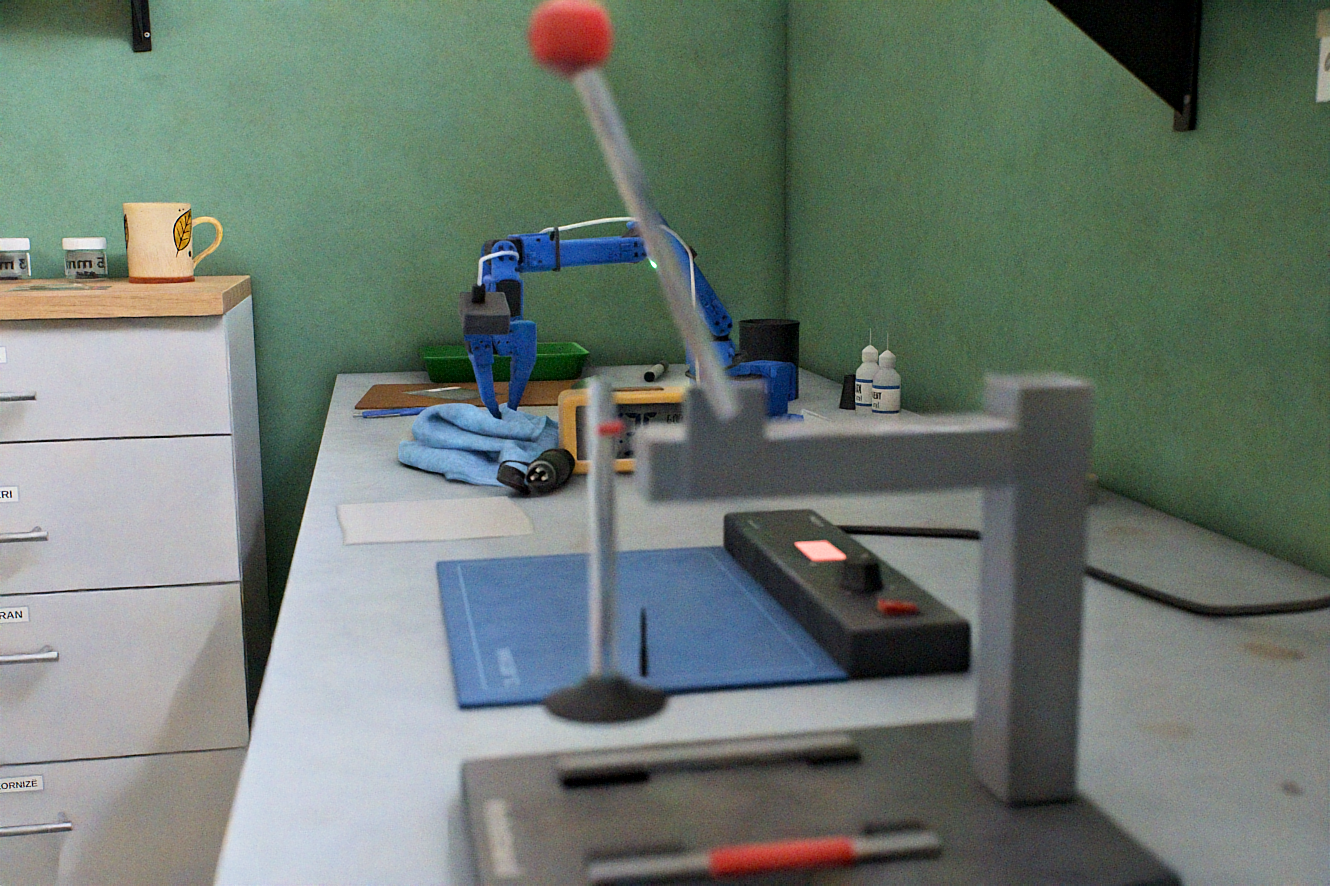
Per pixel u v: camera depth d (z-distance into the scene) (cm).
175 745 183.9
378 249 215.7
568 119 218.0
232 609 182.4
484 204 217.6
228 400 178.1
